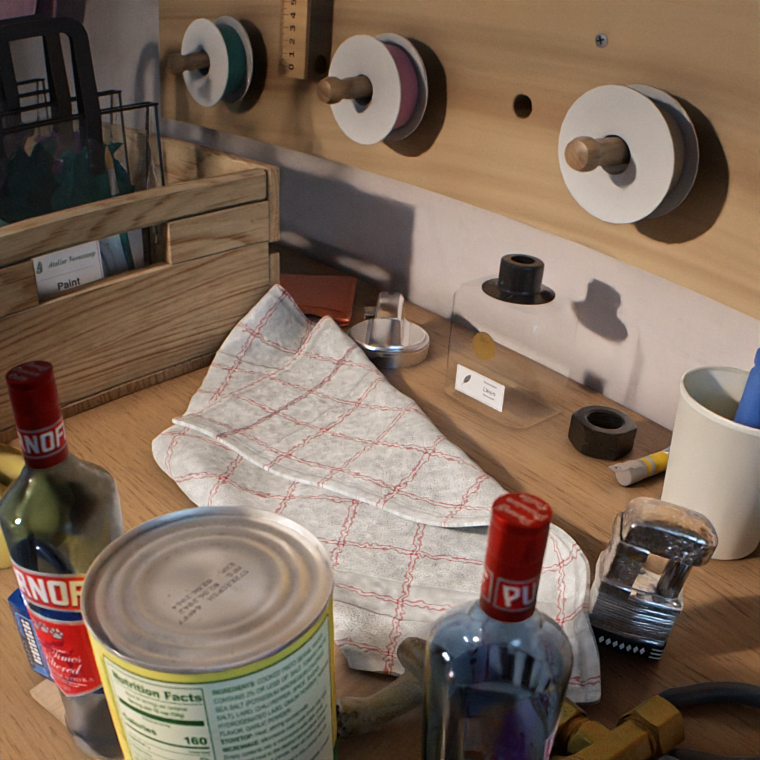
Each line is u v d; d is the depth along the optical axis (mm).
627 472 498
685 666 406
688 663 408
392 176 565
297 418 508
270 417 504
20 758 321
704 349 520
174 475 445
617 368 573
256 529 270
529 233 561
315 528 428
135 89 771
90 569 244
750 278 435
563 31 419
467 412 545
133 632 232
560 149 423
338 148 583
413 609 399
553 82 443
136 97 777
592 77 426
